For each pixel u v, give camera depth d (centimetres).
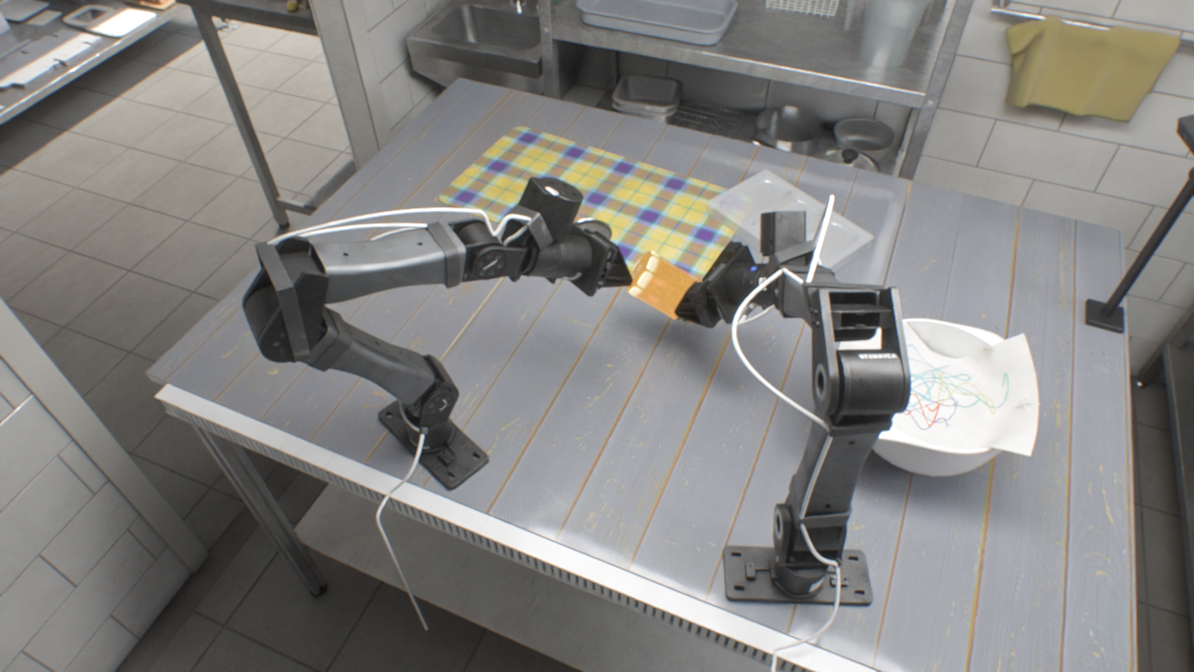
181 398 123.6
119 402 234.1
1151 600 187.7
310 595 192.2
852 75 161.1
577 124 174.8
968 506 108.3
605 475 112.7
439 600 167.1
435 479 112.6
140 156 322.7
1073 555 103.0
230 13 218.8
